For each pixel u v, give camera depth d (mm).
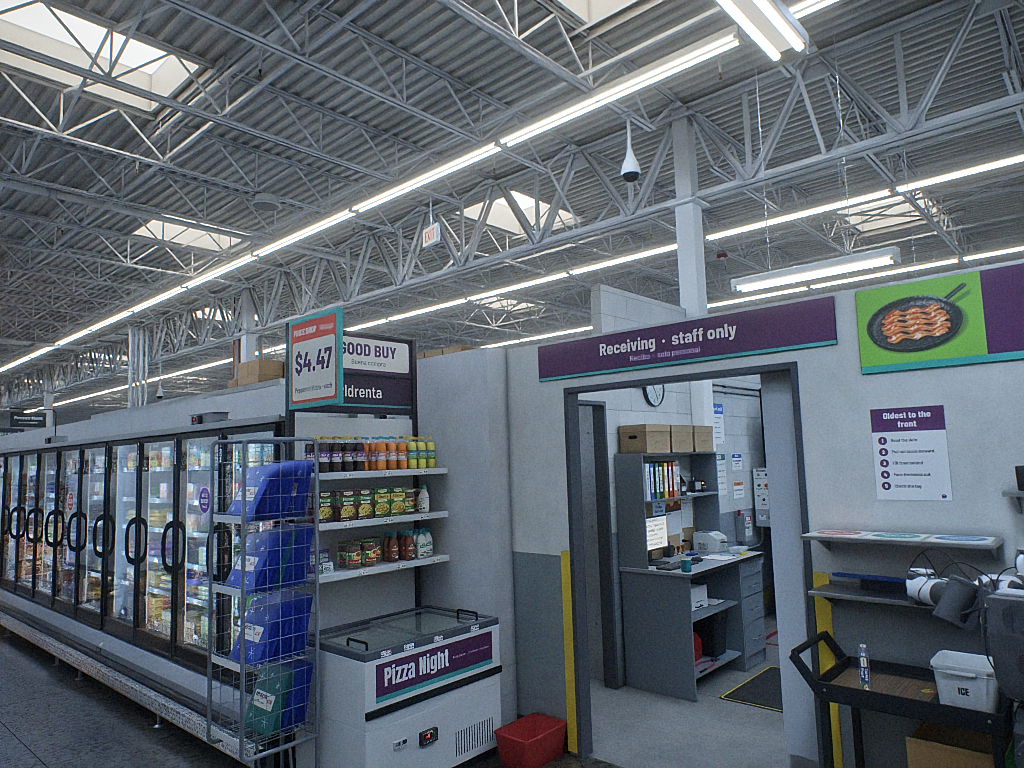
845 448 3304
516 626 4644
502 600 4591
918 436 3097
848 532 3176
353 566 4226
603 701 5191
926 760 2650
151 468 5714
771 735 4476
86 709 5371
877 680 2988
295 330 4284
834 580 3306
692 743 4391
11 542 8609
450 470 4874
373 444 4512
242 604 3547
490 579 4556
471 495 4719
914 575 2443
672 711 4946
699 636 5762
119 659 5710
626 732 4598
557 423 4500
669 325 3968
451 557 4819
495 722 4304
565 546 4403
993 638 1992
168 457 5491
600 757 4230
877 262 4893
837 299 3366
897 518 3139
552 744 4190
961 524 2972
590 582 5823
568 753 4297
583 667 4313
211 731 3719
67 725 5045
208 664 3761
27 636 7222
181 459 5366
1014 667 1965
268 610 3780
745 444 7671
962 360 2991
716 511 6479
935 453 3049
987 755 2523
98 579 6425
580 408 5992
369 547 4322
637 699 5210
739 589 5849
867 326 3256
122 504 6114
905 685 2915
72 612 6865
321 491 4169
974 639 2919
